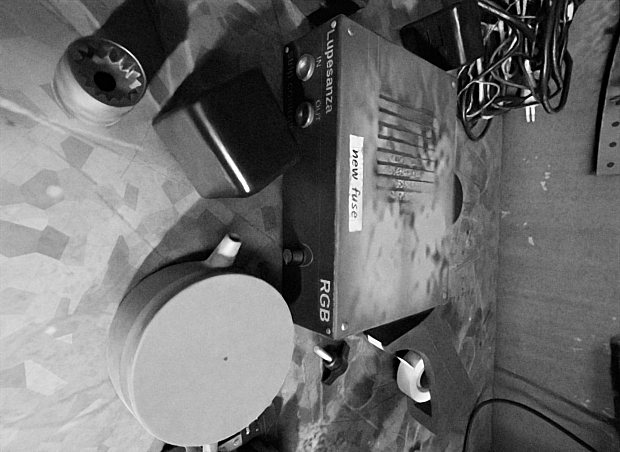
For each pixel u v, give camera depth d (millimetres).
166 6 205
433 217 295
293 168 252
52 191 174
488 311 556
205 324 174
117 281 197
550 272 518
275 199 266
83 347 187
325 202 228
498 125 536
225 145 167
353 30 218
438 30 323
